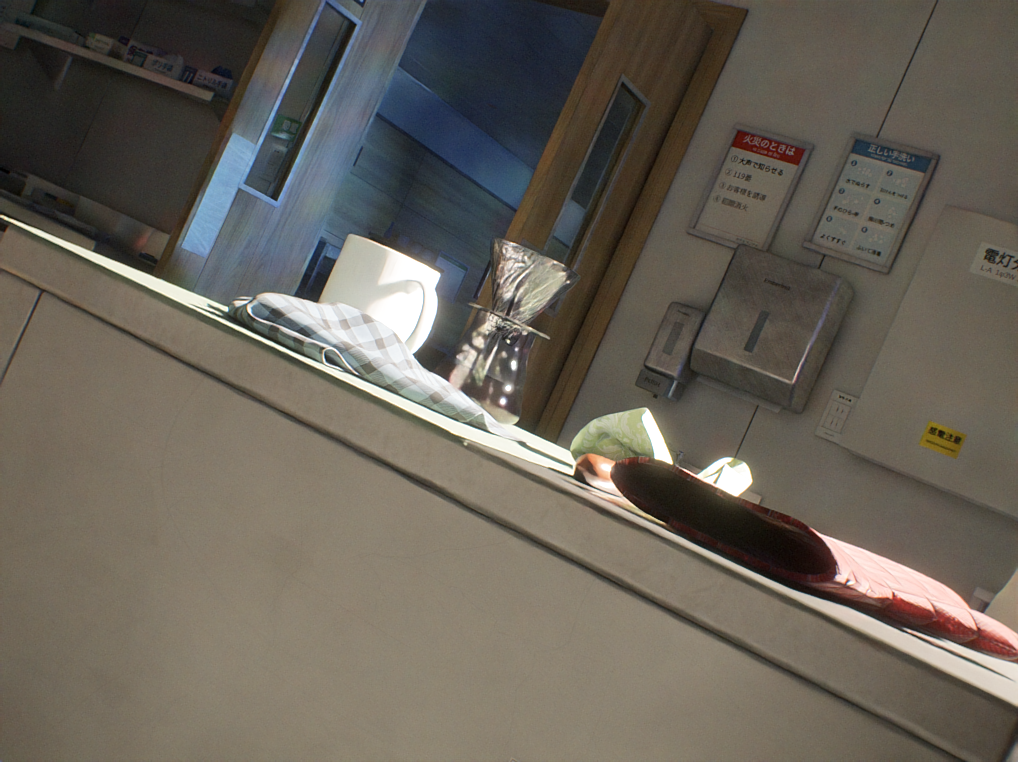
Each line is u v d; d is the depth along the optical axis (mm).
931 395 3031
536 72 7538
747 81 3562
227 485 744
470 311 10727
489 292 3242
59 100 4873
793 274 3238
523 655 635
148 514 766
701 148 3582
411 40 8112
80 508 793
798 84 3490
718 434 3374
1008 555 2984
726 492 681
